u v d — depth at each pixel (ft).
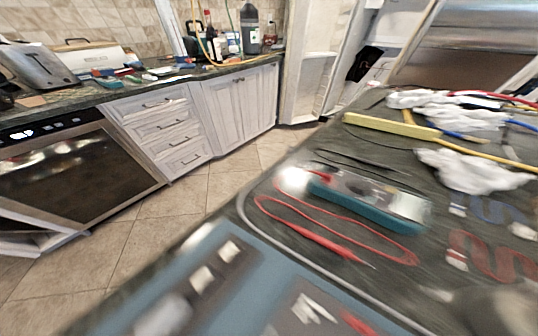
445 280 0.763
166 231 3.739
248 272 0.778
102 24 3.414
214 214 1.045
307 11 3.709
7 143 2.092
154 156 3.692
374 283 0.754
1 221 2.916
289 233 0.923
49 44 3.084
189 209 4.152
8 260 3.303
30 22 2.829
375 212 0.902
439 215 1.005
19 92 2.483
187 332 0.605
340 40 4.498
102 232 3.720
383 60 6.090
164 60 4.058
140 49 4.060
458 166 1.159
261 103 5.239
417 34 4.057
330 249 0.861
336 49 4.734
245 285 0.741
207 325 0.647
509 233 0.924
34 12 2.807
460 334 0.636
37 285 3.005
